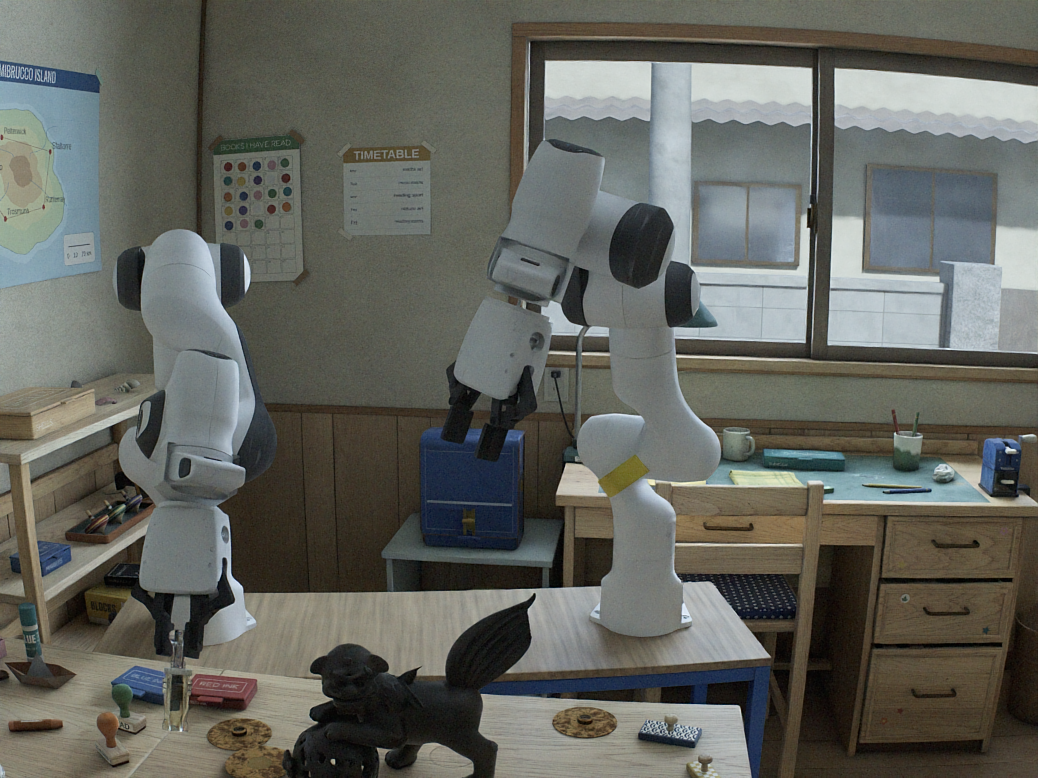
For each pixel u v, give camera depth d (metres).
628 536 1.758
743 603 2.458
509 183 2.965
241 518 3.233
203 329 1.335
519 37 2.877
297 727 1.321
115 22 2.422
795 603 2.453
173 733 1.275
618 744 1.303
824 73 2.848
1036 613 2.837
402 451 3.136
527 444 3.093
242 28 2.956
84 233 2.384
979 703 2.511
